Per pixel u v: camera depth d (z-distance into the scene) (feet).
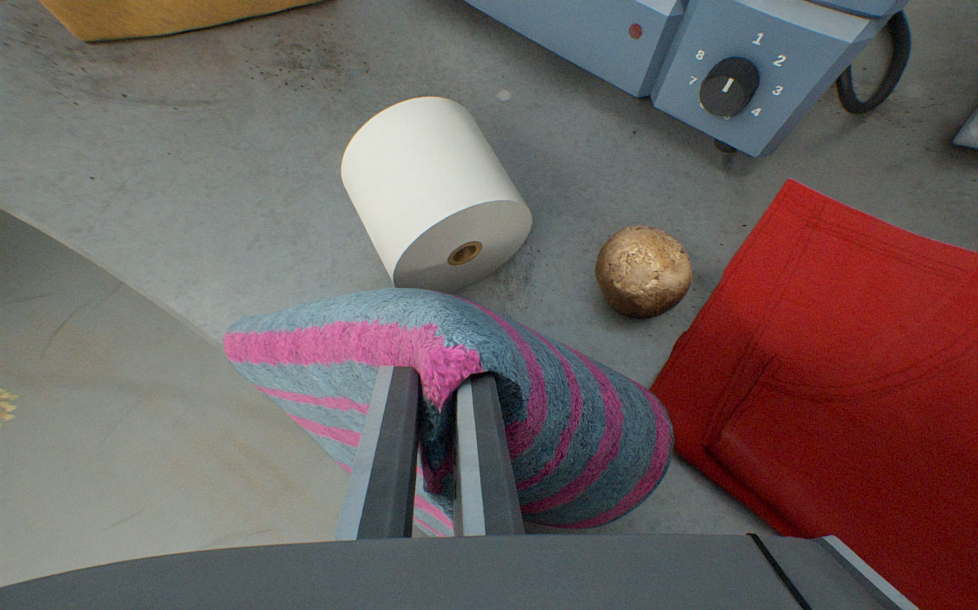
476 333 0.378
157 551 3.448
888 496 0.807
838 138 1.091
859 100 1.125
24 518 3.532
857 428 0.841
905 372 0.877
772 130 0.958
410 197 0.731
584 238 0.991
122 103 1.065
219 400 3.803
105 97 1.067
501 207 0.757
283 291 0.930
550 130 1.086
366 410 0.573
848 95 1.035
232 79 1.103
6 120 1.032
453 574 0.175
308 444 3.702
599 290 0.950
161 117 1.059
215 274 0.938
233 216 0.984
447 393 0.341
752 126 0.973
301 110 1.082
